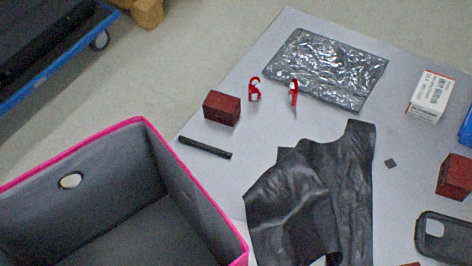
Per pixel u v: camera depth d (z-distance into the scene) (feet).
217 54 7.240
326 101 3.340
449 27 7.544
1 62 5.818
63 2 6.490
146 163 2.438
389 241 2.715
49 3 6.477
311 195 2.773
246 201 2.664
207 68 7.064
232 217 2.805
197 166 3.020
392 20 7.661
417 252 2.677
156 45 7.359
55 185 2.124
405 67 3.529
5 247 2.182
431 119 3.189
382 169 3.001
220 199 2.877
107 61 7.152
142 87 6.840
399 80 3.453
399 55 3.604
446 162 2.889
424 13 7.750
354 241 2.706
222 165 3.023
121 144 2.214
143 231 2.710
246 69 3.533
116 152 2.236
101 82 6.898
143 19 7.363
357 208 2.827
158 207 2.794
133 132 2.188
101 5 6.973
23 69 6.138
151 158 2.430
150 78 6.945
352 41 3.702
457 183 2.753
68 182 5.903
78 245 2.579
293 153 2.866
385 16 7.721
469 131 2.974
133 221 2.739
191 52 7.267
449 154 2.887
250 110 3.296
